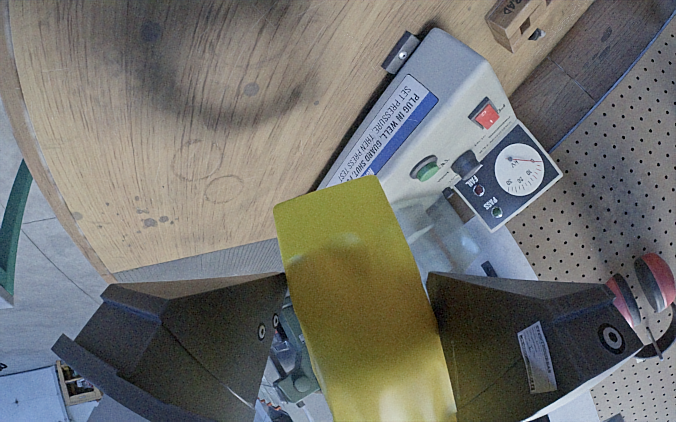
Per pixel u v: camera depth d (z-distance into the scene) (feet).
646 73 0.429
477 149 0.911
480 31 0.578
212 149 0.532
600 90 0.706
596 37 0.609
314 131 0.691
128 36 0.204
